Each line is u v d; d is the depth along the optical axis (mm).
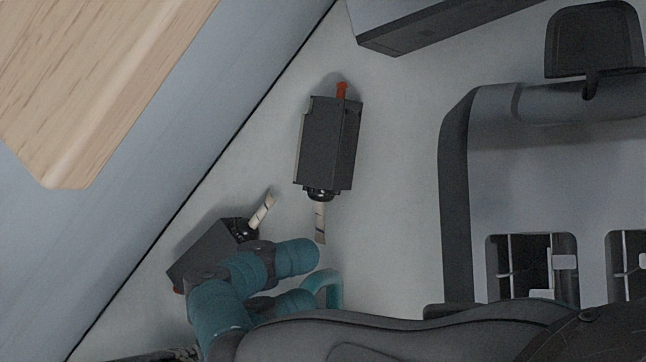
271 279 279
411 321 199
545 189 400
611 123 391
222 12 565
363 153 633
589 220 392
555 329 168
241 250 278
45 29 239
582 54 420
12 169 527
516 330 178
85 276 682
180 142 641
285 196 659
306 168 617
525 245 487
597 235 390
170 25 226
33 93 240
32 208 569
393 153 623
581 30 420
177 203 705
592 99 404
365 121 632
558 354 158
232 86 638
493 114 417
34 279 632
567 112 405
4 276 602
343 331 200
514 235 468
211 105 636
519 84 432
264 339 211
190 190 705
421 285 613
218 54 596
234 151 678
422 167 614
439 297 608
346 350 195
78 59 234
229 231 644
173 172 665
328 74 645
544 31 579
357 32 564
